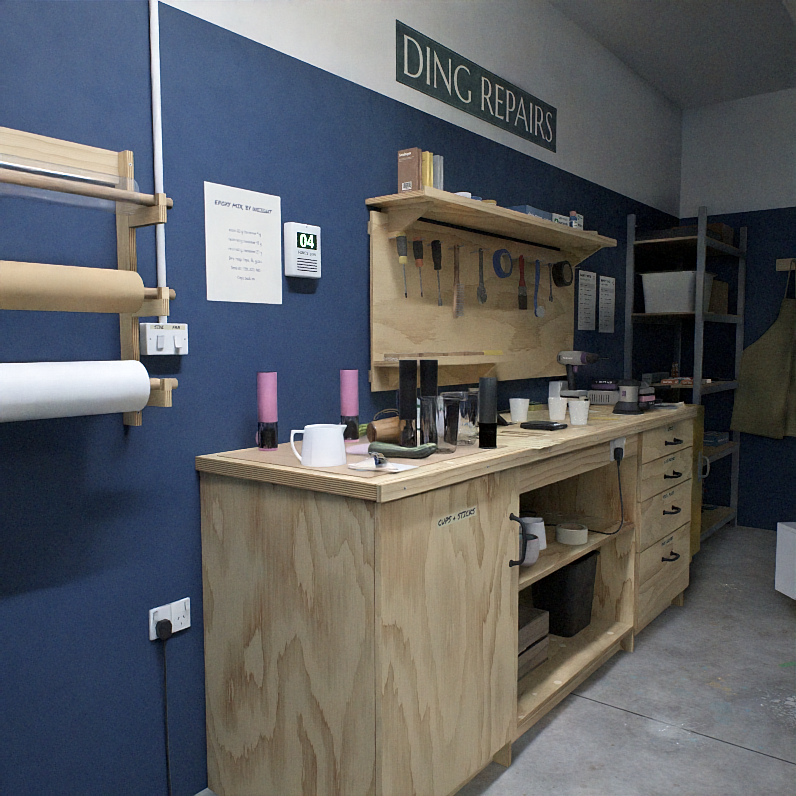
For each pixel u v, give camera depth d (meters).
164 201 1.572
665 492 2.956
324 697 1.649
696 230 3.919
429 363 1.959
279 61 2.032
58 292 1.389
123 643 1.738
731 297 4.652
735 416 4.585
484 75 2.859
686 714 2.331
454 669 1.765
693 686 2.521
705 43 3.704
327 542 1.610
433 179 2.395
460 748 1.804
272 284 2.049
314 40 2.133
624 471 2.767
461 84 2.737
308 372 2.180
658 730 2.236
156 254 1.757
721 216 4.657
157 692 1.819
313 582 1.646
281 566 1.710
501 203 3.012
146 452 1.761
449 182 2.710
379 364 2.351
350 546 1.568
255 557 1.766
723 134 4.618
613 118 3.878
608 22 3.457
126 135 1.680
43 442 1.563
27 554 1.548
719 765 2.051
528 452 1.986
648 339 4.462
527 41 3.116
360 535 1.548
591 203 3.711
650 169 4.348
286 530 1.691
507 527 1.937
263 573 1.751
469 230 2.833
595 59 3.664
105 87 1.634
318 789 1.682
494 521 1.882
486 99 2.879
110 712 1.720
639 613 2.782
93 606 1.673
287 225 2.060
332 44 2.192
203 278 1.867
